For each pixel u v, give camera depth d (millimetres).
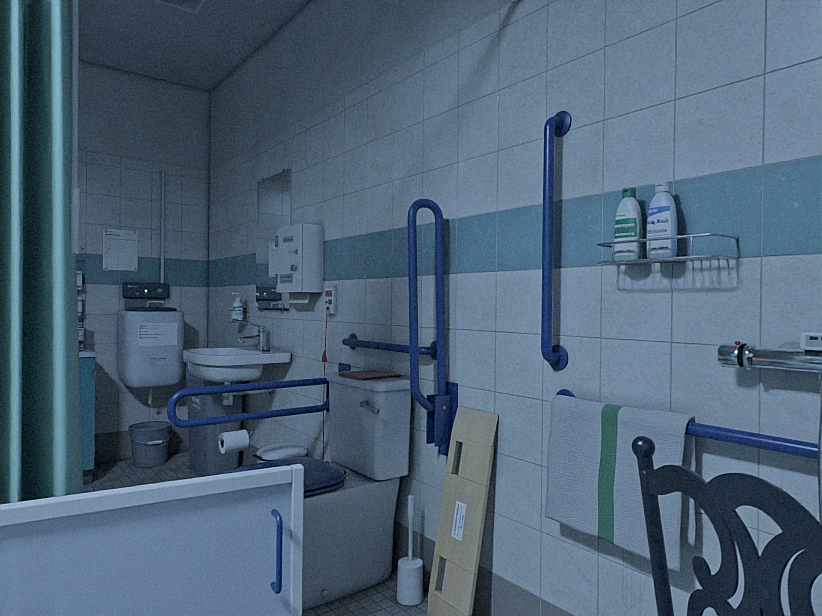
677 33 1415
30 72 1082
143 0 3003
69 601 932
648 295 1470
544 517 1734
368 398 2164
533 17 1782
